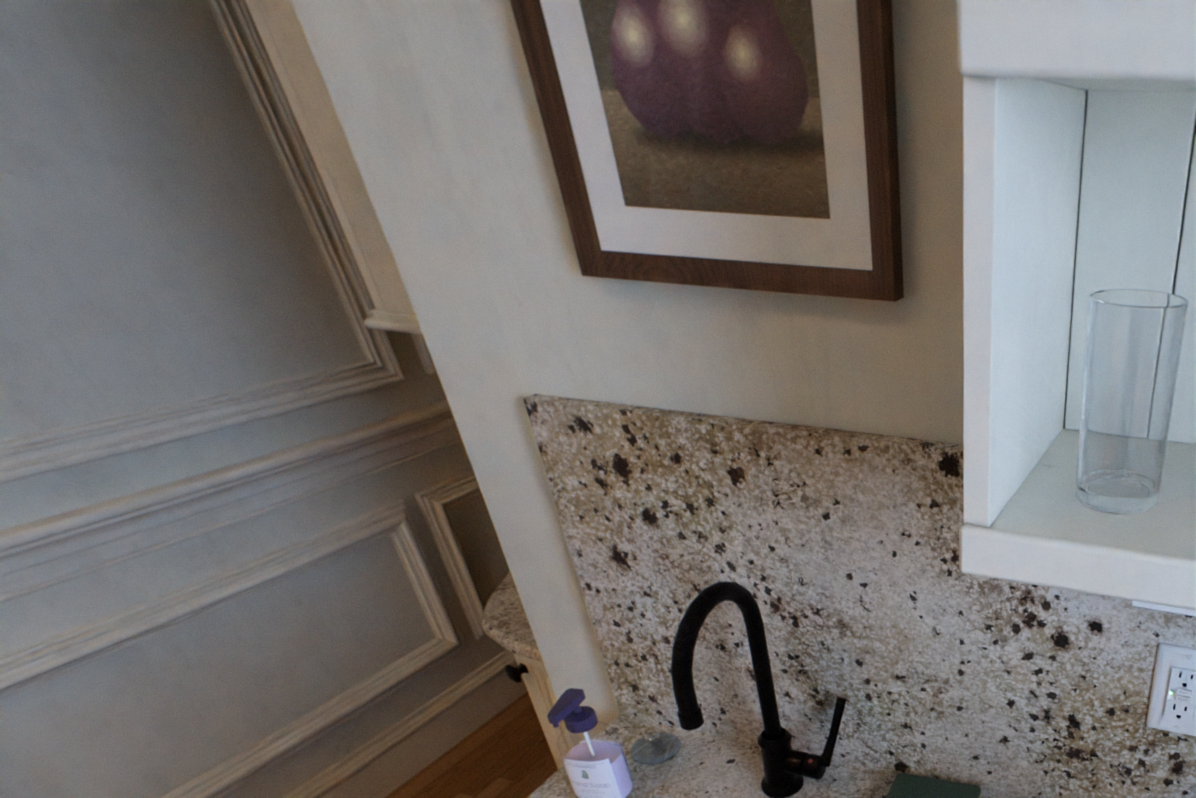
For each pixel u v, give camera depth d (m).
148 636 1.740
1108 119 0.636
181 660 1.813
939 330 0.773
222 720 1.909
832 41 0.653
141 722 1.767
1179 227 0.665
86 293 1.577
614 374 0.896
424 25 0.748
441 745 2.468
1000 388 0.551
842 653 1.003
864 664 1.003
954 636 0.942
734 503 0.923
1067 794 1.032
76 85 1.523
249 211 1.794
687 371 0.870
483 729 2.583
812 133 0.694
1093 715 0.951
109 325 1.614
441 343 0.936
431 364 2.212
